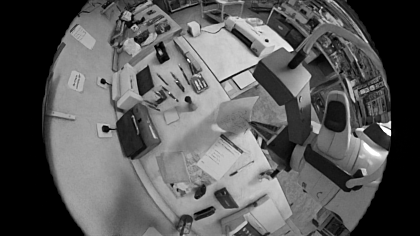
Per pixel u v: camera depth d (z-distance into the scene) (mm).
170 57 520
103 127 266
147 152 417
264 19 1796
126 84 373
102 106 309
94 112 244
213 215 384
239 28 486
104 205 107
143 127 374
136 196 273
